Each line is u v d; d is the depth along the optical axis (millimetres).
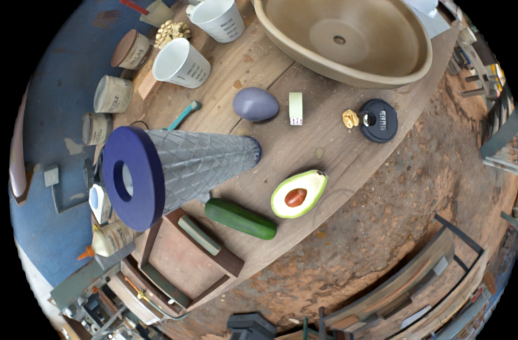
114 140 65
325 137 275
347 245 1207
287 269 1359
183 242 383
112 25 134
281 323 1620
